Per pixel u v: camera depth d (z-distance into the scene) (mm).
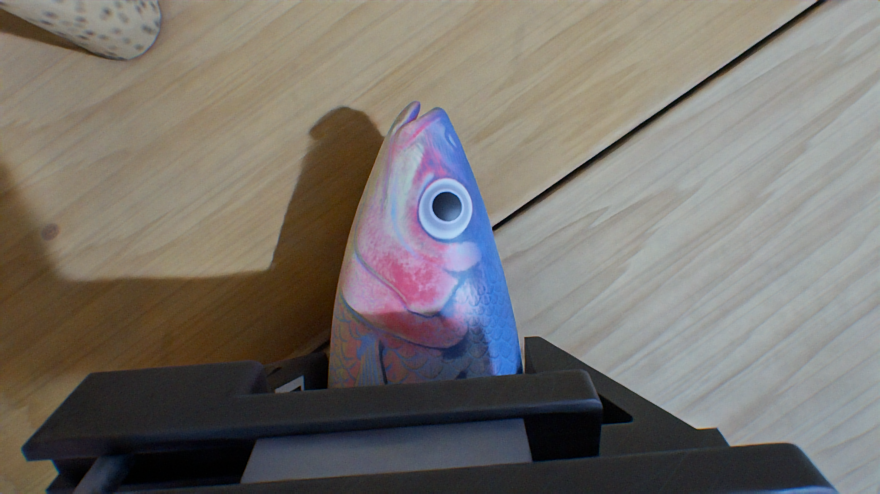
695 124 144
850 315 147
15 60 141
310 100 142
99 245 143
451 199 108
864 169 145
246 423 74
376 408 75
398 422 74
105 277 144
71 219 143
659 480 60
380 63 142
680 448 94
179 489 64
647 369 147
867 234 146
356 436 73
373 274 109
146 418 76
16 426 145
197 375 85
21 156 142
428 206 108
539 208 145
